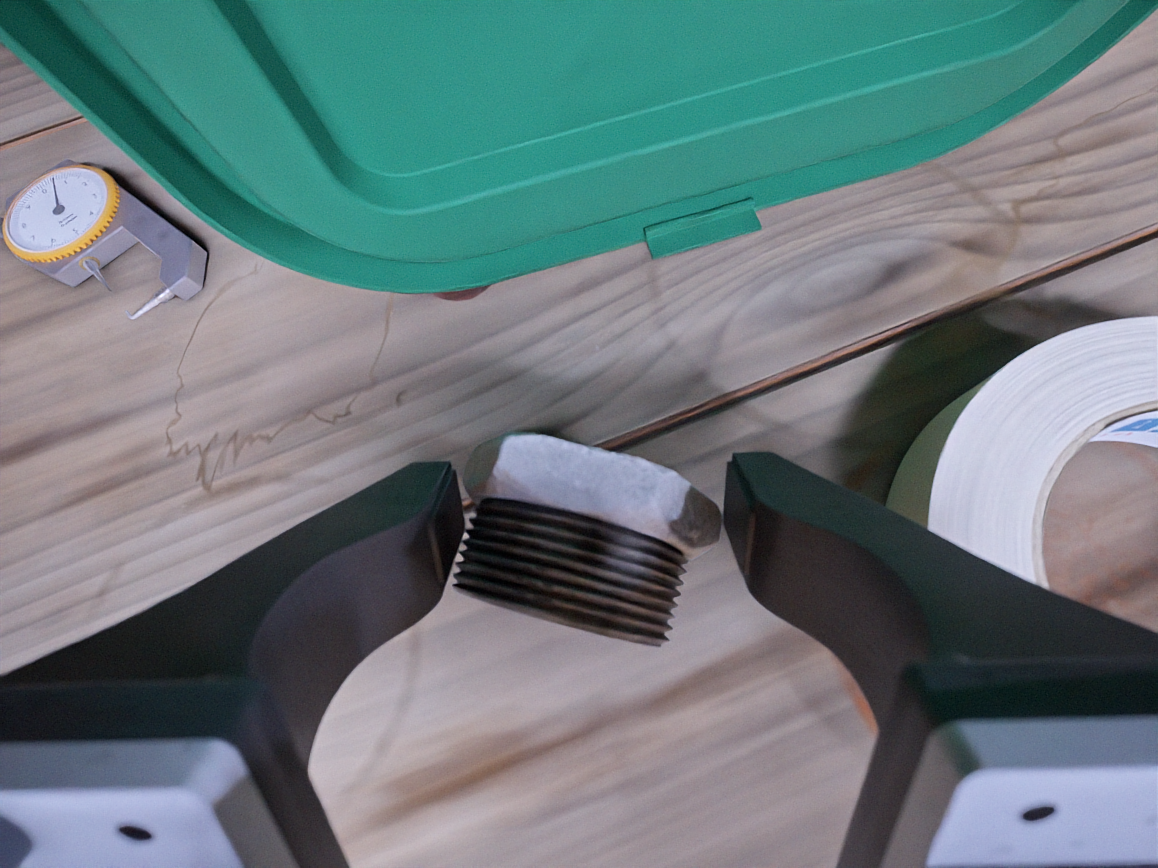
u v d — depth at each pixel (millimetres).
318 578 82
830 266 167
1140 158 172
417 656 139
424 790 130
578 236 173
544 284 172
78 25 95
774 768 126
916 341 157
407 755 132
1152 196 167
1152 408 122
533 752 131
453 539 111
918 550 80
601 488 95
